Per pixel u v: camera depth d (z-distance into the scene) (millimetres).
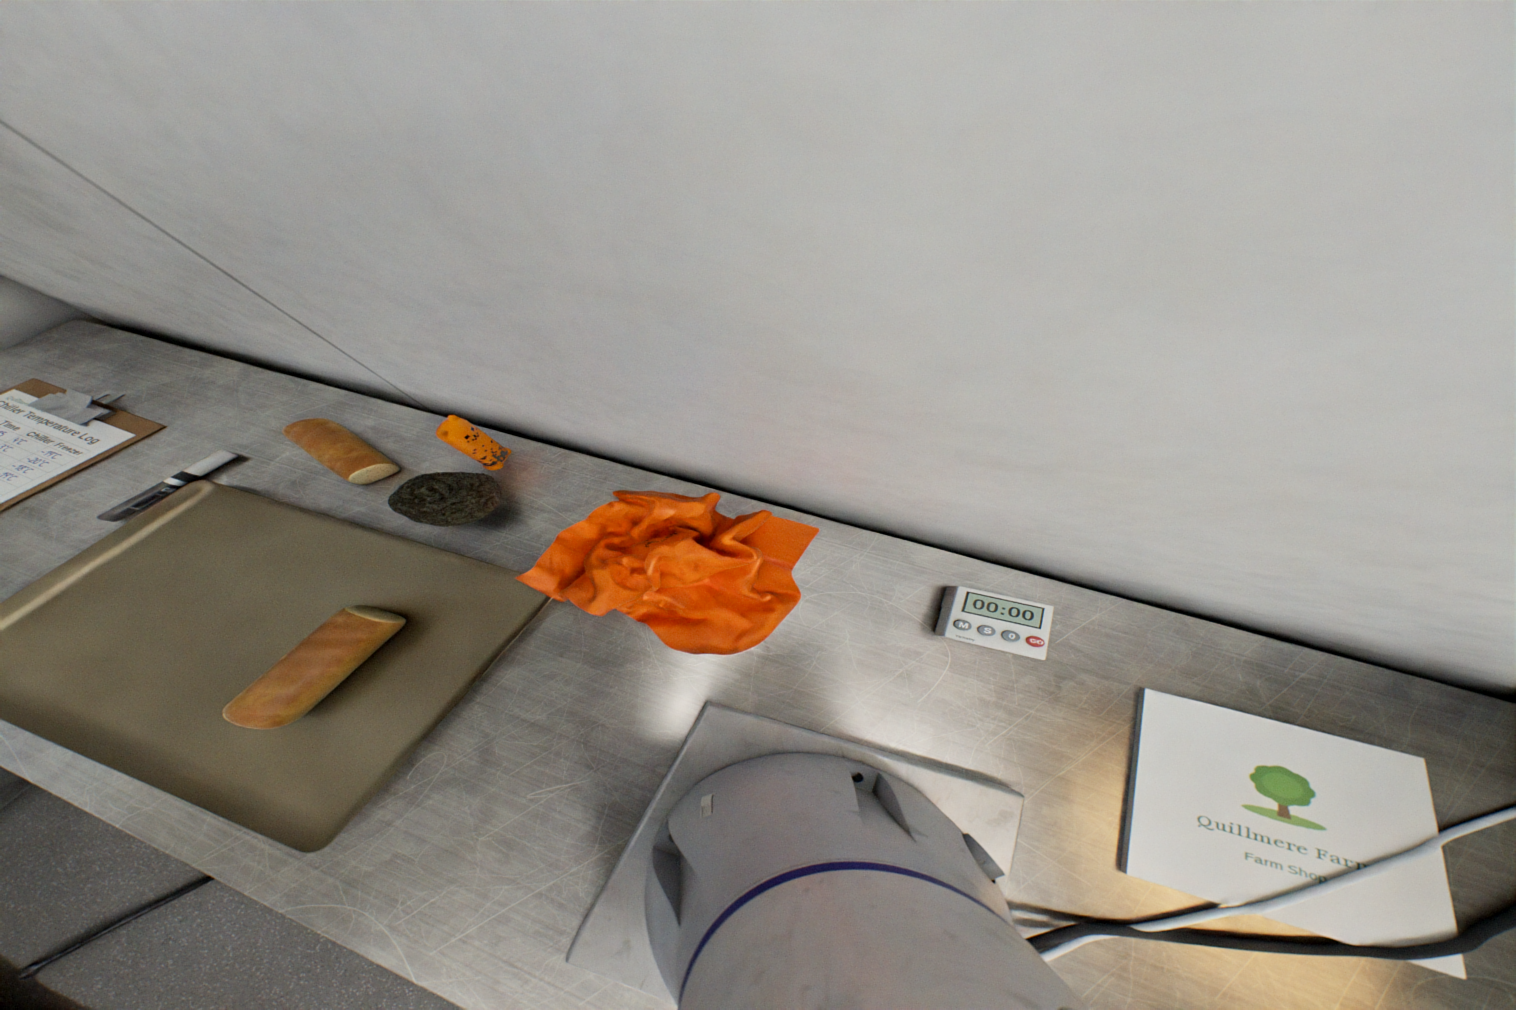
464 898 295
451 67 124
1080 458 223
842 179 122
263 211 228
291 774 331
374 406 530
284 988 831
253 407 530
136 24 141
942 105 99
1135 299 130
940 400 210
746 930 191
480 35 114
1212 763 330
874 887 200
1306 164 90
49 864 929
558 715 353
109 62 160
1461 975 271
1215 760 331
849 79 99
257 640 384
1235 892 291
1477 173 84
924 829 262
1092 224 114
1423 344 118
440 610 397
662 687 363
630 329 232
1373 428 150
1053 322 147
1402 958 270
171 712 354
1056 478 251
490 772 332
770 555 419
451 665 372
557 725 349
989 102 96
